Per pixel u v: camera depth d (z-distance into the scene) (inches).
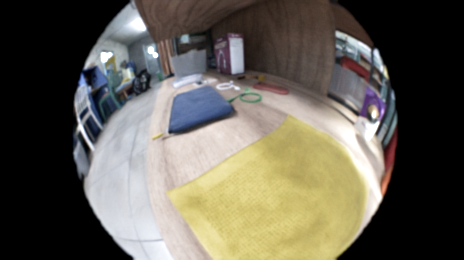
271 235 2.19
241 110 8.55
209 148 5.71
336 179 3.10
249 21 15.62
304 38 9.77
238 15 16.27
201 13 11.22
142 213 5.91
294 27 9.67
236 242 2.12
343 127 6.03
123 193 6.83
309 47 10.15
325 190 2.96
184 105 8.11
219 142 6.02
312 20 6.01
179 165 4.86
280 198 3.29
